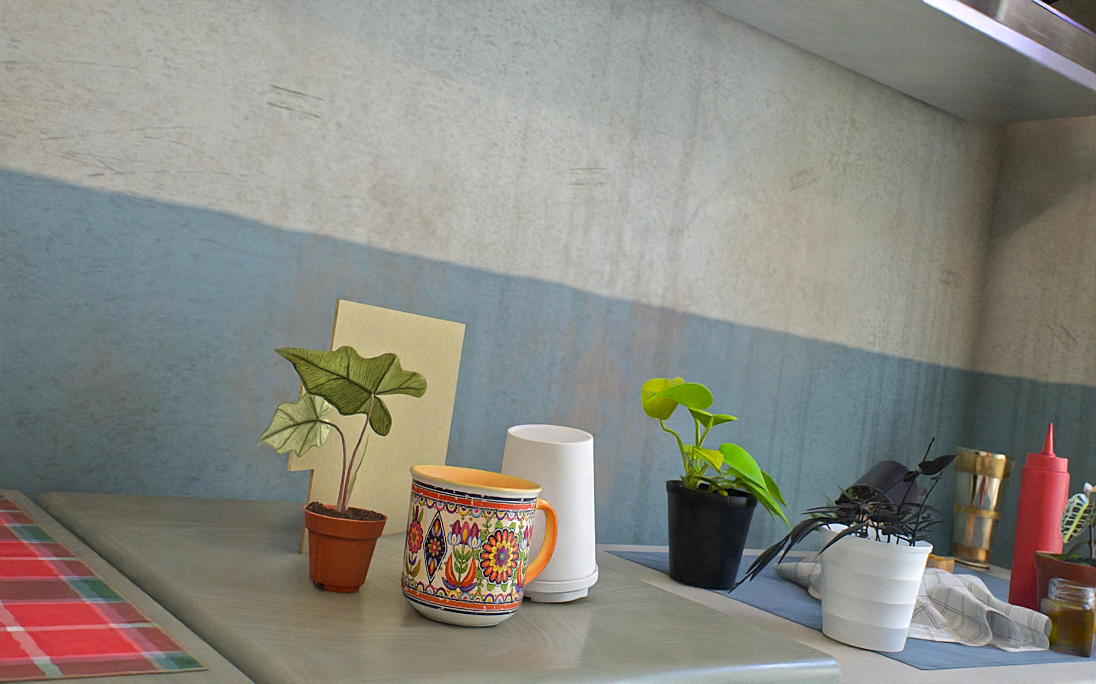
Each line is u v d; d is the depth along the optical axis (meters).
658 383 1.344
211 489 1.168
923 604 1.181
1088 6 1.901
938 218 1.899
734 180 1.602
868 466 1.827
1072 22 1.596
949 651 1.092
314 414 0.819
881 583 1.029
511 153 1.367
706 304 1.584
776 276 1.667
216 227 1.154
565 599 0.866
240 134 1.163
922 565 1.045
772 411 1.681
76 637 0.604
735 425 1.635
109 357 1.099
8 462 1.052
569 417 1.447
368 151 1.252
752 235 1.631
